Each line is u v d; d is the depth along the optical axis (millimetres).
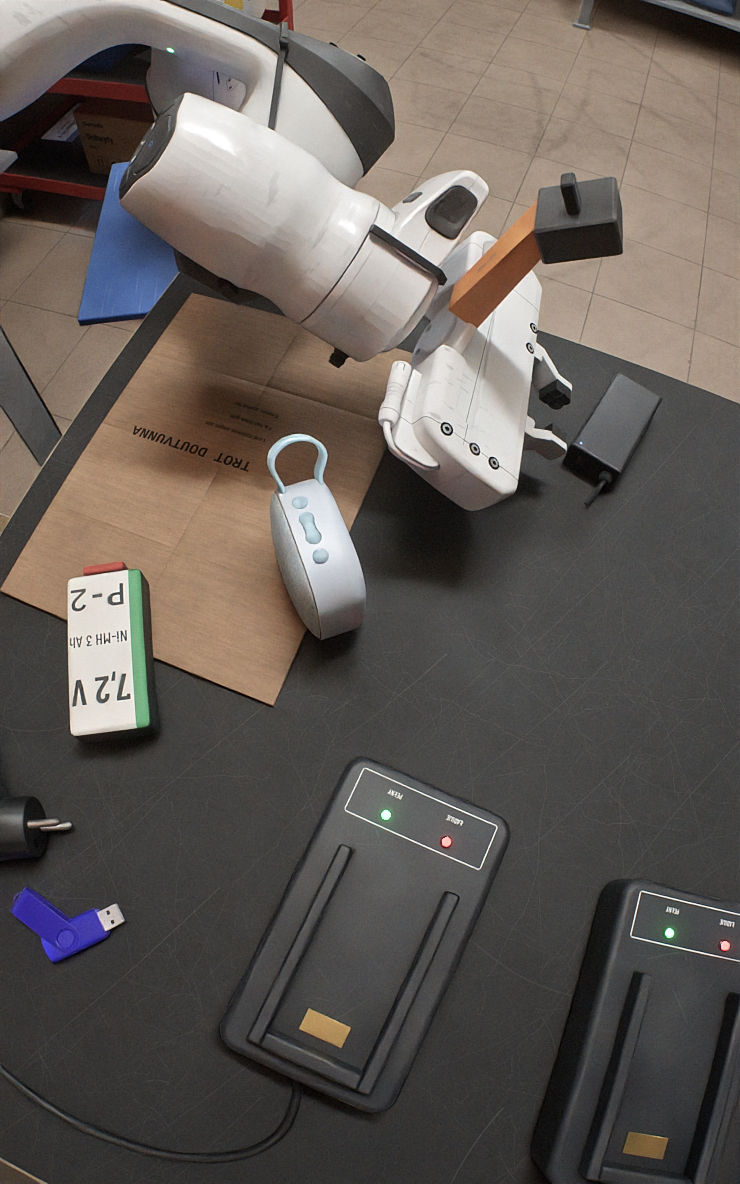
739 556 481
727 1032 313
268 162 325
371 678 439
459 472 391
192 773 412
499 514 488
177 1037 351
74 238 1865
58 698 428
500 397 414
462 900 350
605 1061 316
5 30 320
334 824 365
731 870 393
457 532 481
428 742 424
